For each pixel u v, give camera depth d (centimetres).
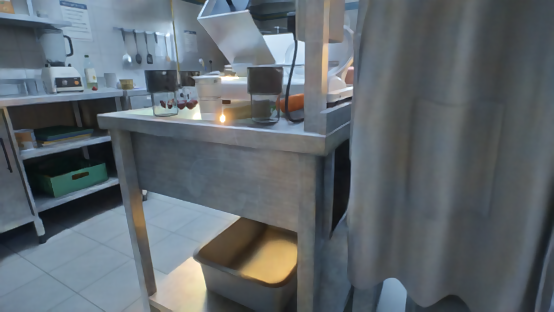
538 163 30.9
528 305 38.1
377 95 37.0
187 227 192.1
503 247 34.6
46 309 127.2
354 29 408.3
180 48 336.0
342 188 84.9
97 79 255.8
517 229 33.1
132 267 153.5
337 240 128.7
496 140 34.1
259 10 468.5
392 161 41.4
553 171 32.5
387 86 36.9
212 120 66.6
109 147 235.5
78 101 240.5
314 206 54.9
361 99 39.7
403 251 43.8
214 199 74.8
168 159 79.8
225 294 96.3
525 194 31.9
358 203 42.2
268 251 121.4
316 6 45.4
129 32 279.0
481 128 35.6
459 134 34.7
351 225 44.9
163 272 149.1
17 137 168.0
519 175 31.8
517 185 32.2
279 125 58.9
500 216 34.6
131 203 88.0
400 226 43.9
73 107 237.5
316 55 47.5
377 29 35.6
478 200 37.5
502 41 32.5
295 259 115.8
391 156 41.1
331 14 48.2
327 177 56.7
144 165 86.1
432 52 34.9
